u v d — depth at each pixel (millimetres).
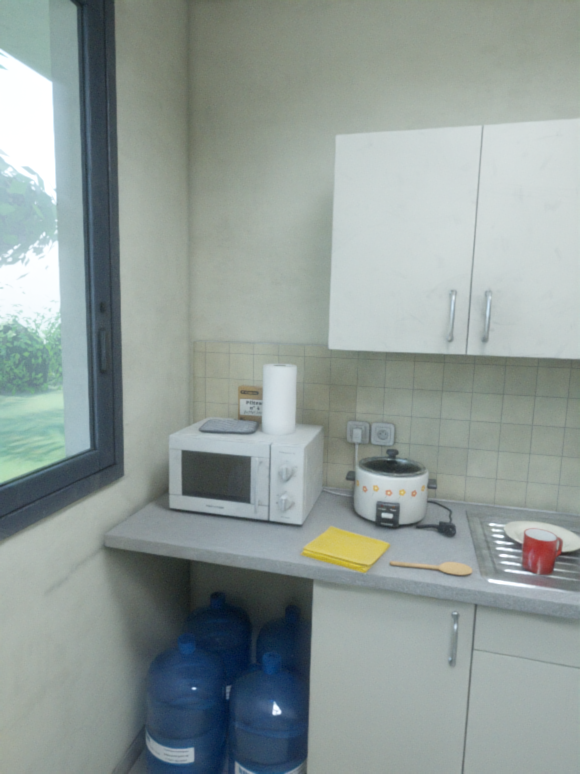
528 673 1264
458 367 1759
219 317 1972
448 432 1796
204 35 1848
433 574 1300
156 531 1518
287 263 1876
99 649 1535
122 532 1505
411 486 1555
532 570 1318
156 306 1748
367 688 1381
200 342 1996
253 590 2085
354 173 1458
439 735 1345
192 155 1917
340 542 1447
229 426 1727
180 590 2068
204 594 2147
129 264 1572
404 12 1670
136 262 1610
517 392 1721
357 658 1377
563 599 1196
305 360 1896
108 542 1490
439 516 1686
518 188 1355
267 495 1571
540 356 1394
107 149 1415
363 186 1456
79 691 1451
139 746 1792
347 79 1742
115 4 1429
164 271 1788
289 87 1794
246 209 1890
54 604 1325
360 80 1731
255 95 1828
